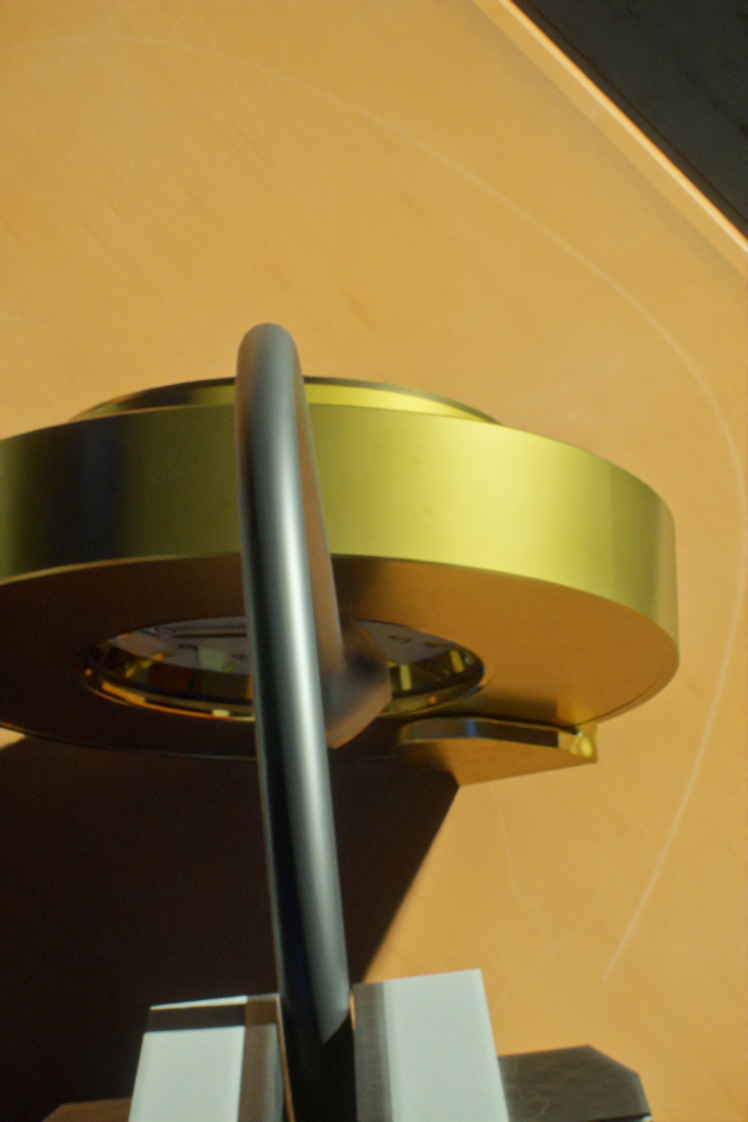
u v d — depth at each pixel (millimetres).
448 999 132
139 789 347
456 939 340
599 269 368
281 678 138
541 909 341
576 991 337
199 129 376
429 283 368
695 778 345
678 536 356
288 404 153
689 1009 336
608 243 369
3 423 363
